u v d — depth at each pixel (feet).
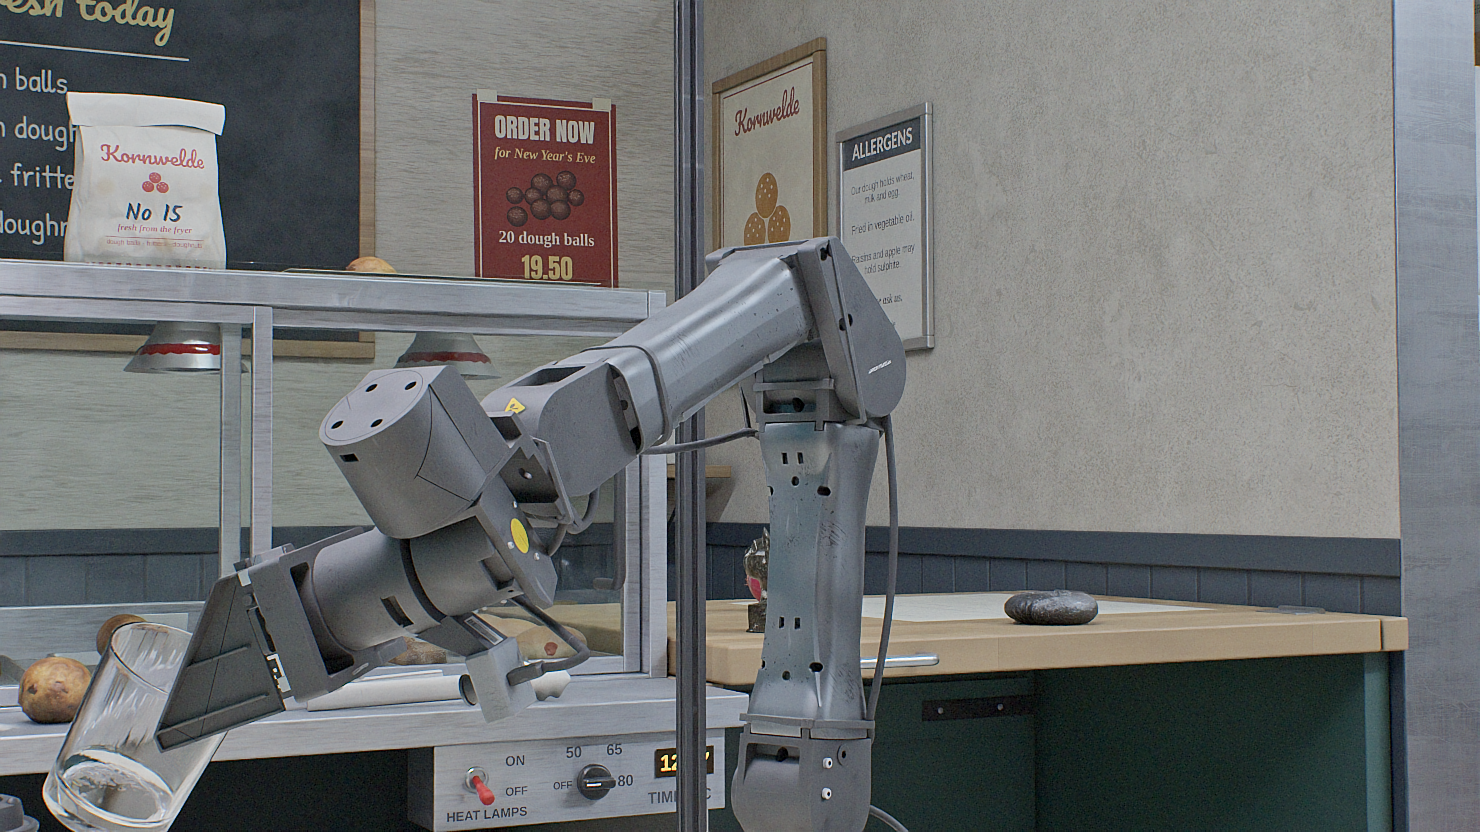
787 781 3.896
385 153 12.231
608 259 12.875
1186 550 8.621
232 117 11.774
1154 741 8.617
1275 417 8.170
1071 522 9.407
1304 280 8.030
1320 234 7.953
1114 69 9.162
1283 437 8.126
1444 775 7.571
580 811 5.787
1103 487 9.190
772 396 4.050
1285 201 8.135
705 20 13.079
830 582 3.945
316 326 6.127
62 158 11.330
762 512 12.254
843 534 3.972
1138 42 9.007
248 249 11.787
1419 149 7.634
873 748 8.977
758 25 12.392
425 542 3.219
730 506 12.652
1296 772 7.835
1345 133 7.838
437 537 3.214
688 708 5.425
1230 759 8.180
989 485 10.029
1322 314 7.936
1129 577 9.014
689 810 5.415
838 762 3.928
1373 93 7.708
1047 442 9.589
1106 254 9.194
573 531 3.335
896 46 10.900
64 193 11.328
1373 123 7.706
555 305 6.416
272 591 3.199
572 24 12.828
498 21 12.598
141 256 6.308
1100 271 9.233
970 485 10.184
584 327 6.529
